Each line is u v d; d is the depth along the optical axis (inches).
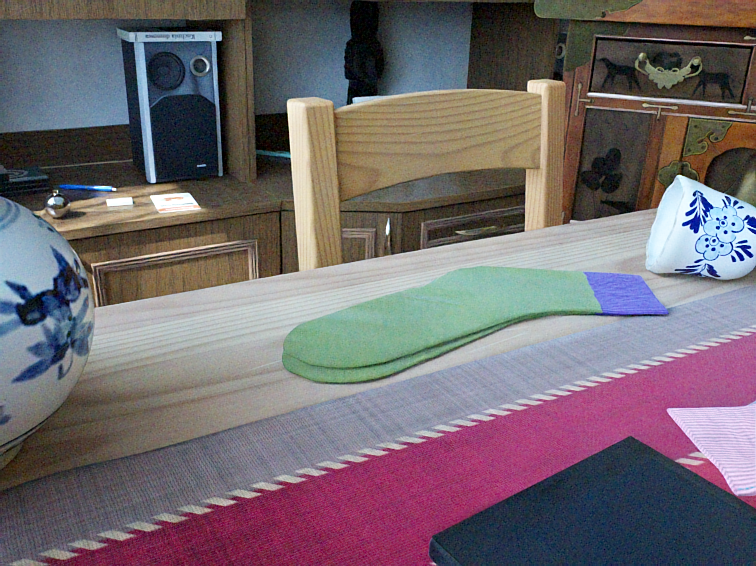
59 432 13.25
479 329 17.32
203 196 60.65
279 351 16.33
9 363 10.24
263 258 61.63
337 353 15.96
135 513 11.23
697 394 15.07
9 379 10.28
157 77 60.92
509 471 12.52
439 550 10.26
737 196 24.53
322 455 12.73
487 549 10.18
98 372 15.25
